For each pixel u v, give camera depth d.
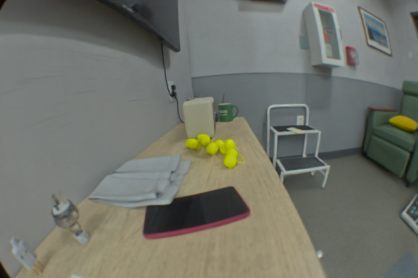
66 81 0.176
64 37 0.140
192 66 1.188
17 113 0.073
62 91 0.169
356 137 1.245
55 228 0.112
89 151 0.246
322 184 0.947
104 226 0.154
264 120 1.287
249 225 0.165
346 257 0.372
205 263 0.117
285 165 0.994
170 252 0.130
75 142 0.208
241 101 1.252
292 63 1.108
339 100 1.153
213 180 0.276
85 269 0.076
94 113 0.264
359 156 1.248
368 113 1.141
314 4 0.742
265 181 0.254
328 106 1.187
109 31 0.270
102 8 0.213
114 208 0.196
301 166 0.944
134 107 0.433
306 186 1.022
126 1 0.224
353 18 0.817
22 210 0.059
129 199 0.201
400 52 0.732
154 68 0.564
